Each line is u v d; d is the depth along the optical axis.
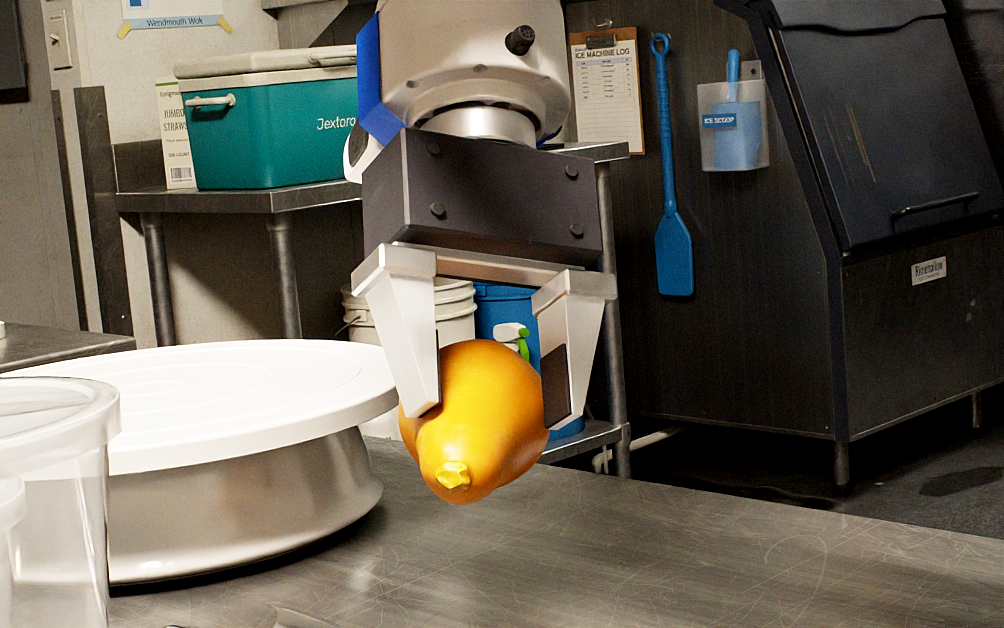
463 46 0.686
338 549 0.794
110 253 3.308
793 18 3.742
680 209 3.999
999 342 4.214
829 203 3.693
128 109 3.325
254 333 3.575
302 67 3.002
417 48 0.694
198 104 3.008
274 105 2.960
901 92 3.979
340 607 0.706
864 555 0.715
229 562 0.753
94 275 3.335
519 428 0.672
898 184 3.859
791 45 3.727
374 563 0.766
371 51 0.723
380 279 0.664
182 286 3.437
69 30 3.245
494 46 0.687
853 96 3.836
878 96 3.907
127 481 0.749
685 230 3.957
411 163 0.670
